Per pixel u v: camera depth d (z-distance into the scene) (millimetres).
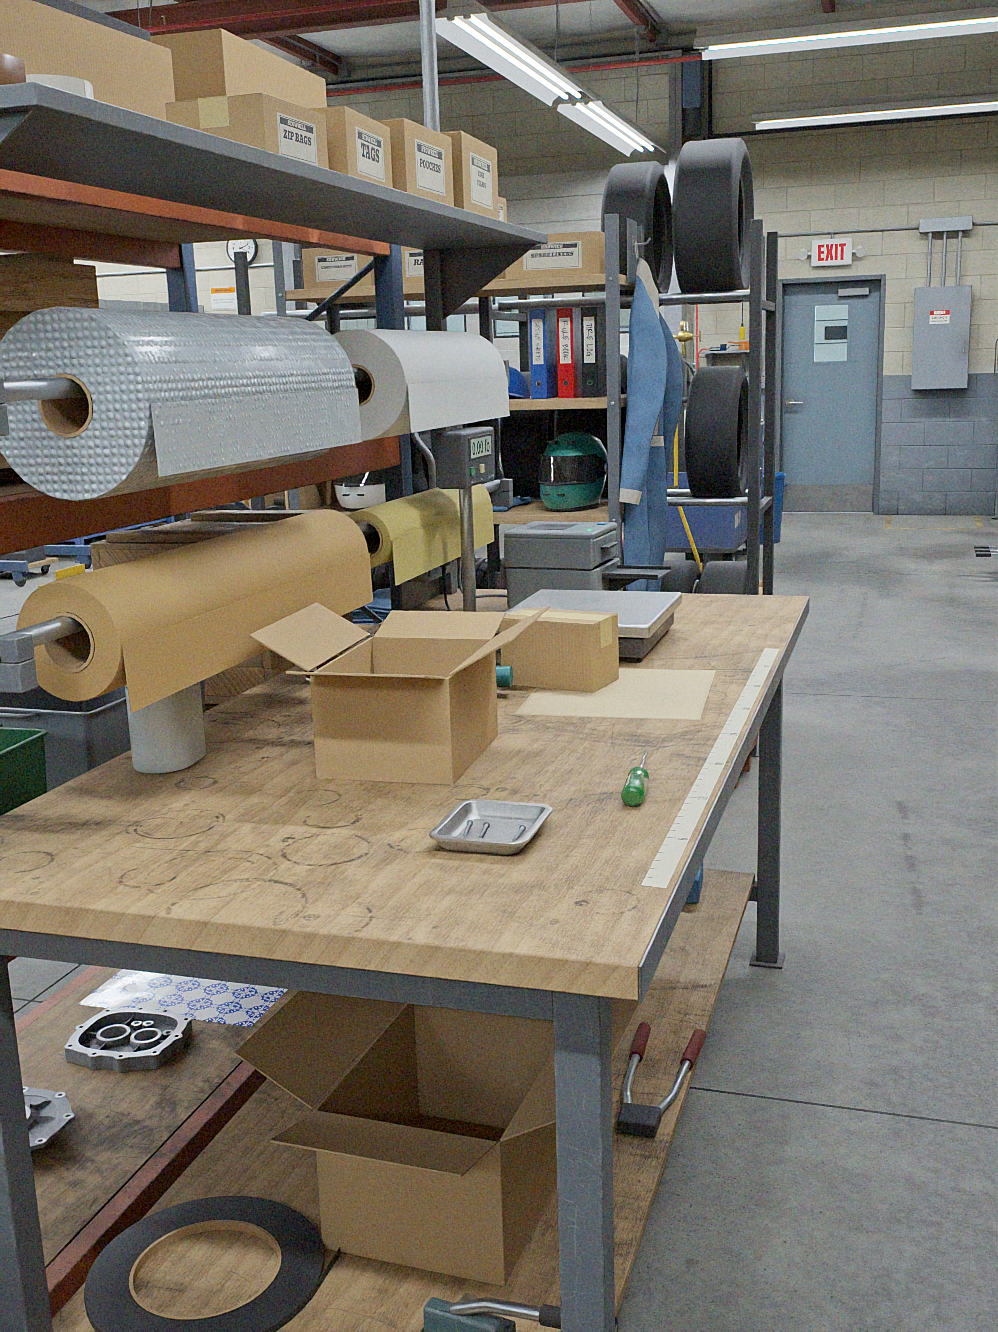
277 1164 2122
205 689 2810
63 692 1623
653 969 1316
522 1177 1879
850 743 5038
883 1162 2441
